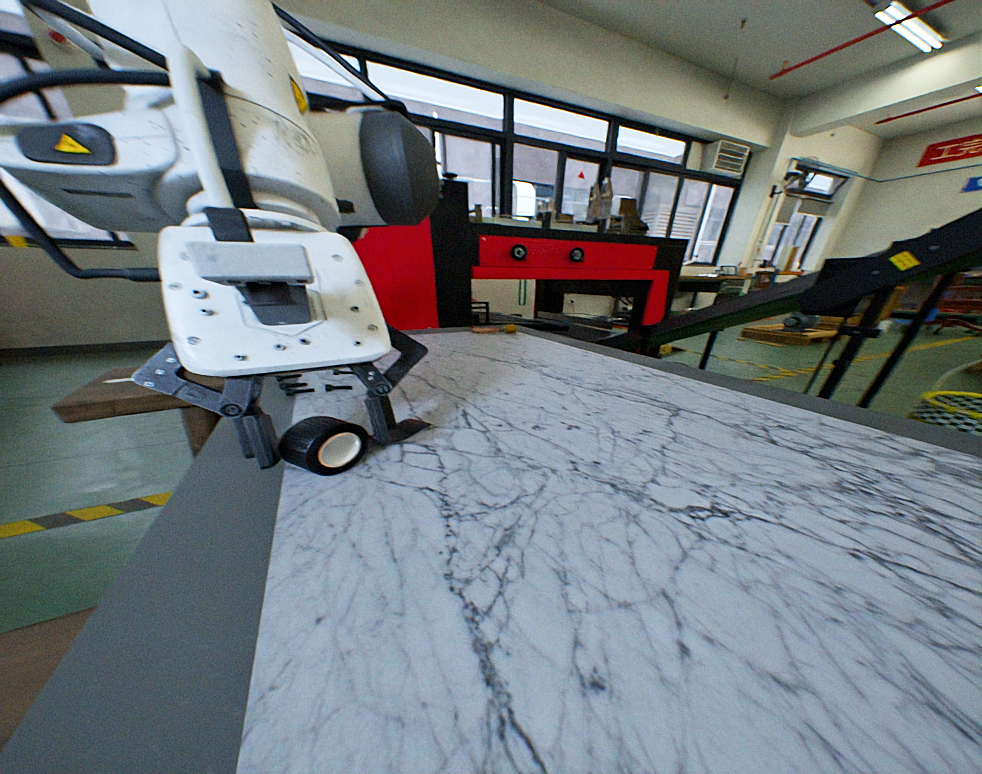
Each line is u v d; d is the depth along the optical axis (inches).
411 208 11.21
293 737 3.53
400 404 12.79
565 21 120.83
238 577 5.51
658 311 90.49
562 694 3.91
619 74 136.71
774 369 94.06
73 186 6.02
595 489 7.71
